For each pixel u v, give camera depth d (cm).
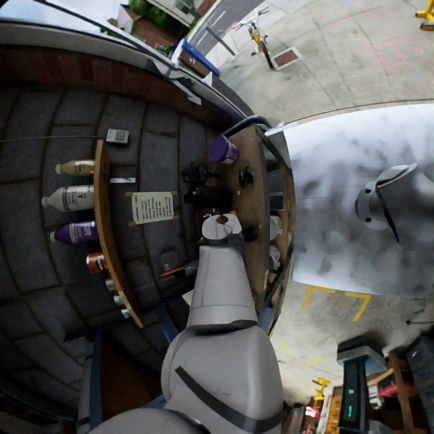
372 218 10.1
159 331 41.7
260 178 31.0
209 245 14.2
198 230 61.9
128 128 31.1
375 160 8.3
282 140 37.8
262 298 36.8
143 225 42.7
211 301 6.8
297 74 48.1
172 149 50.2
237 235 13.2
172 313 50.2
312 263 21.8
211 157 34.5
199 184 51.4
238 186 37.5
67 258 16.6
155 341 38.1
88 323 16.0
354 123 9.1
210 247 13.8
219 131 76.0
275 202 67.3
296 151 21.1
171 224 53.3
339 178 15.3
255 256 36.2
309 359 66.7
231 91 64.6
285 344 102.3
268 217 33.8
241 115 60.6
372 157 8.7
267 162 70.9
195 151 61.3
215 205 34.4
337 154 14.4
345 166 13.7
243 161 34.2
